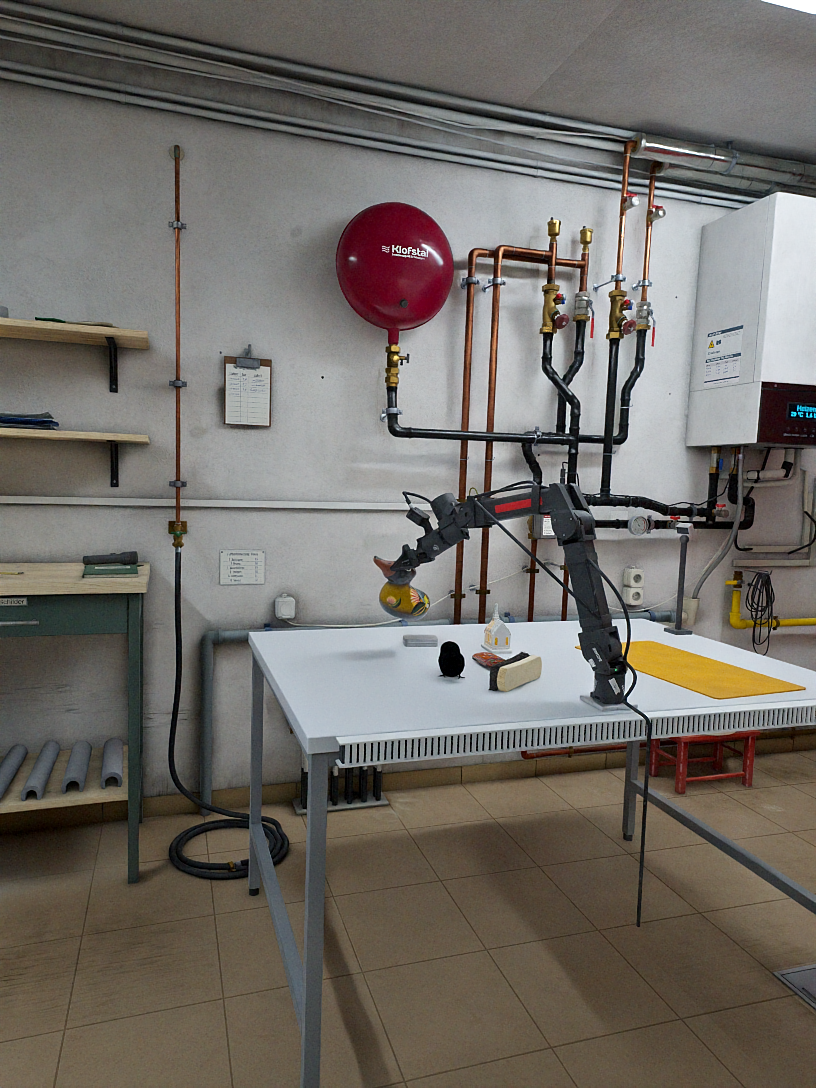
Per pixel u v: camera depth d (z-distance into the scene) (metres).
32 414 2.207
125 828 2.499
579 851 2.438
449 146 2.649
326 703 1.454
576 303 2.817
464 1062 1.553
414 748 1.295
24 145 2.276
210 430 2.522
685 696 1.587
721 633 3.270
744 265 2.800
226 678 2.625
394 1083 1.496
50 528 2.403
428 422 2.757
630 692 1.456
